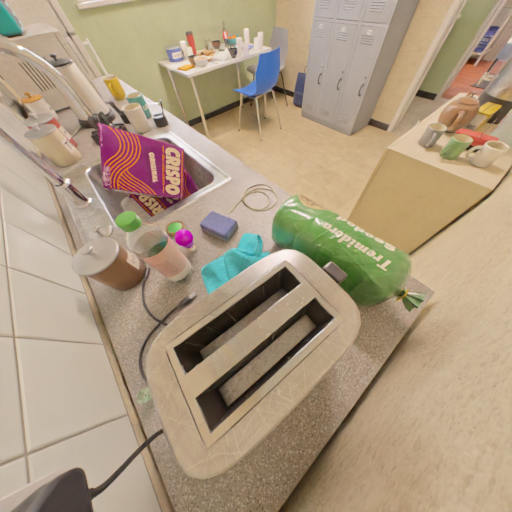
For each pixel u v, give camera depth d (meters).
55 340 0.296
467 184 0.743
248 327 0.204
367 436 0.260
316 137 2.442
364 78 1.940
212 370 0.184
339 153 2.225
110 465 0.243
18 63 0.867
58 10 1.271
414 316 0.378
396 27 1.680
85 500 0.144
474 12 2.163
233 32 2.421
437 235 0.945
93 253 0.366
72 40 1.387
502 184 0.714
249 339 0.197
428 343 0.313
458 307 0.324
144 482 0.265
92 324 0.390
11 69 0.865
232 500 0.263
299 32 2.518
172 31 2.060
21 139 0.757
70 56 0.946
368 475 0.212
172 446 0.158
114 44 1.858
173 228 0.522
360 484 0.211
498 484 0.128
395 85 2.112
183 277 0.426
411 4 1.619
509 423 0.149
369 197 1.102
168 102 2.442
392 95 2.182
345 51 1.927
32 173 0.631
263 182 0.625
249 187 0.611
